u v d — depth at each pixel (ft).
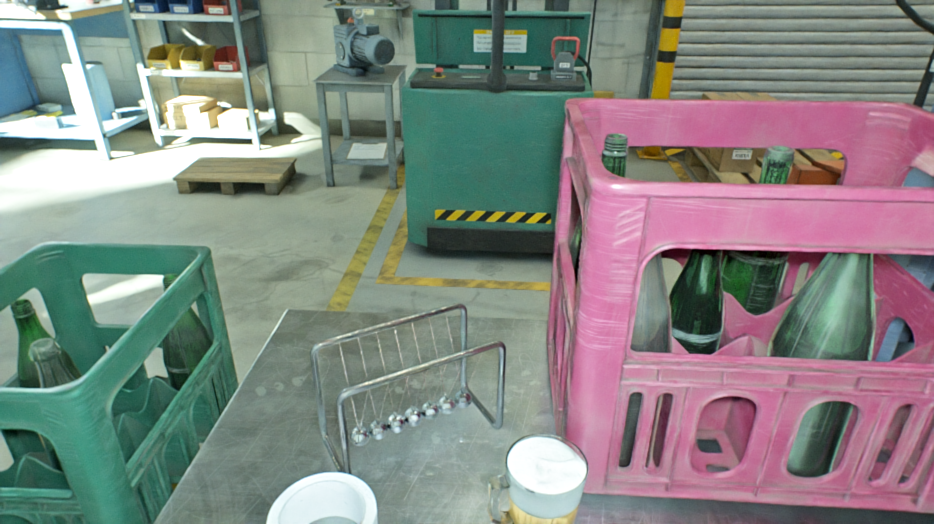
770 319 2.532
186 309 3.278
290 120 15.145
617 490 2.150
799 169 9.227
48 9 11.958
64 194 11.662
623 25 13.617
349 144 12.900
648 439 2.044
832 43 13.350
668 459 2.097
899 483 2.097
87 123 13.823
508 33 9.241
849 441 2.022
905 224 1.662
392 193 11.860
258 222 10.622
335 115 15.006
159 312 3.049
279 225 10.520
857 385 1.899
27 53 14.853
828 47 13.377
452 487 2.223
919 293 2.262
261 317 7.998
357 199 11.578
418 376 2.778
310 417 2.540
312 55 14.383
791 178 9.415
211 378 3.609
